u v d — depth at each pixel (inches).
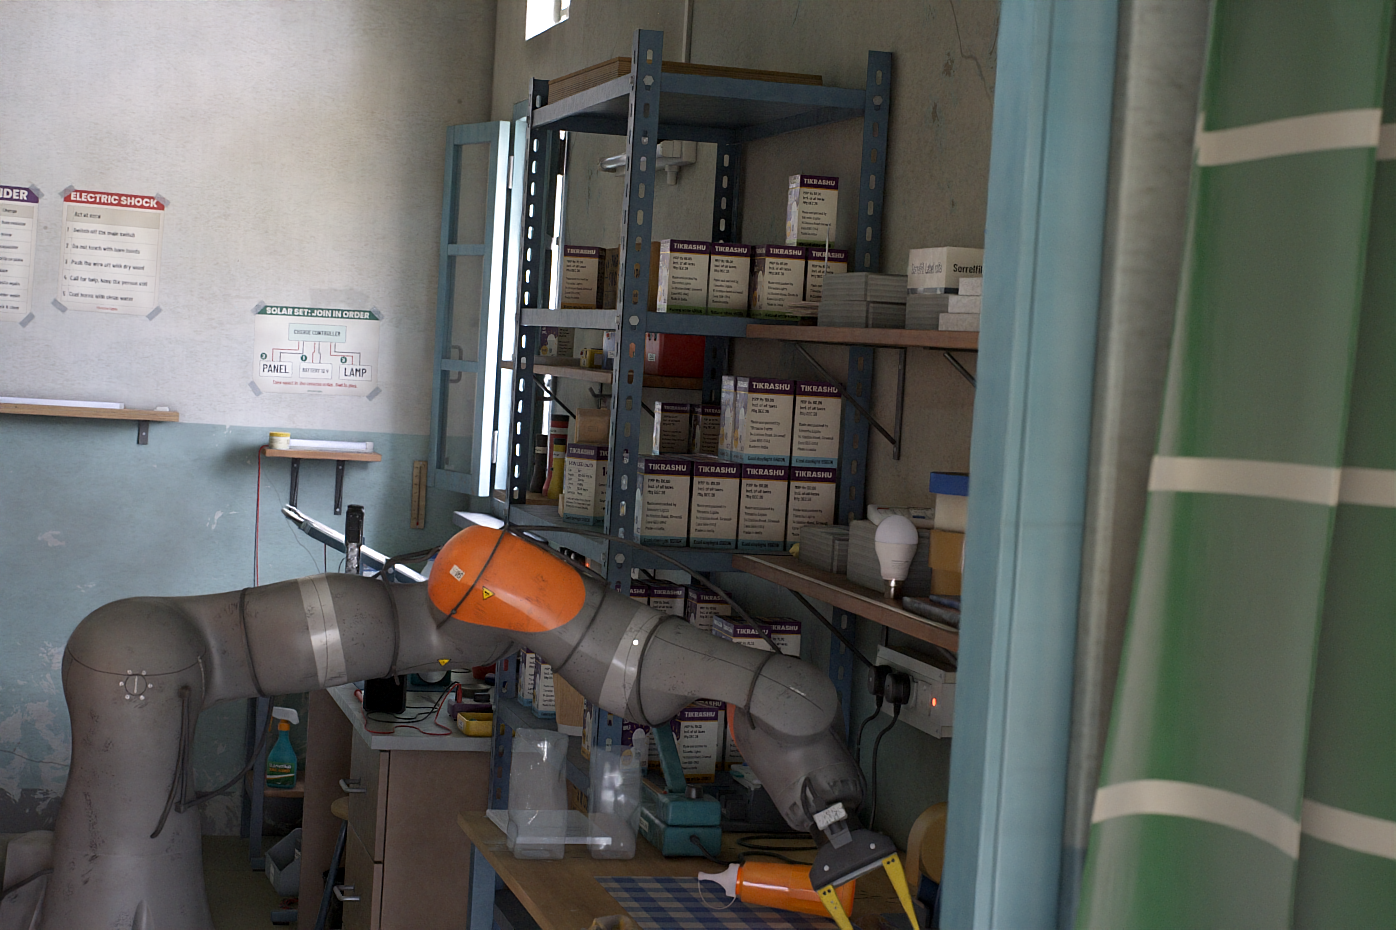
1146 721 66.01
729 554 155.05
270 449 288.19
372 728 189.61
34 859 119.31
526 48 277.55
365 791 193.34
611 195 232.48
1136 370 66.46
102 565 290.10
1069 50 66.30
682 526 156.88
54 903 117.12
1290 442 61.78
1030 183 66.25
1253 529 63.40
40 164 285.73
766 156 183.08
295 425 294.54
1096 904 64.82
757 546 158.08
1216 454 65.11
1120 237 66.25
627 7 229.70
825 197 161.34
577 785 158.84
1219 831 64.78
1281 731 61.48
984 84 141.08
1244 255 64.12
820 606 165.64
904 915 126.68
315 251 293.89
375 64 294.29
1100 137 66.66
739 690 117.17
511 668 187.66
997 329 67.53
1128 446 66.54
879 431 151.81
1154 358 66.57
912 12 153.47
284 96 291.95
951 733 138.58
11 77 284.38
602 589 120.35
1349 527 62.87
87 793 116.04
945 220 146.14
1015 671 66.98
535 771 190.28
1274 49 63.17
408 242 296.49
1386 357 61.92
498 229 282.28
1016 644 66.94
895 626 124.66
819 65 171.52
